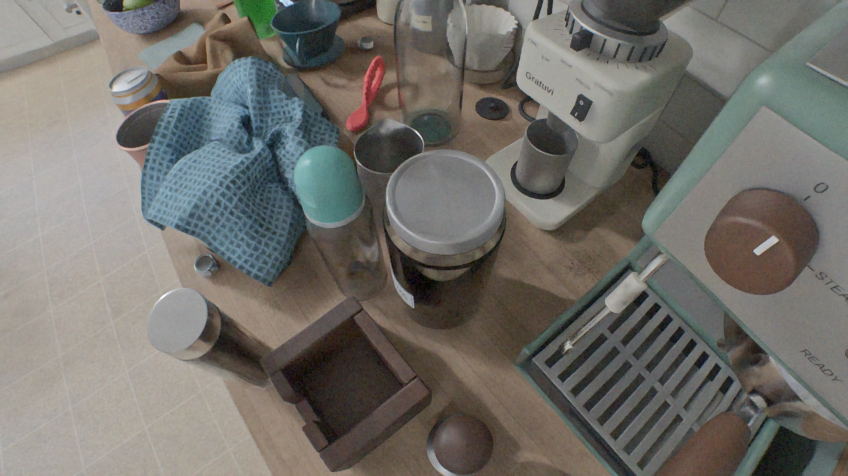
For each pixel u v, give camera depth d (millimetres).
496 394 360
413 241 257
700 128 435
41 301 1306
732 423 174
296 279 418
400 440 336
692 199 141
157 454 1058
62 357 1197
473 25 575
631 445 313
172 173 370
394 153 458
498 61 565
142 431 1090
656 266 222
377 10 680
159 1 643
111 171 1669
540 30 328
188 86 506
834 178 94
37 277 1361
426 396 297
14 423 1078
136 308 1311
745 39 336
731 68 364
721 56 366
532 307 407
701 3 351
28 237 1462
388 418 287
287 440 332
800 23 293
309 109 440
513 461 328
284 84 453
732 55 356
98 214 1533
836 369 121
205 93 525
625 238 455
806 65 95
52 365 1181
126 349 1228
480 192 271
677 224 154
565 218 442
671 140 480
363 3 703
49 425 1079
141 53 651
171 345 225
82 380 1160
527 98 573
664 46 328
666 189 156
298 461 322
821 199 100
